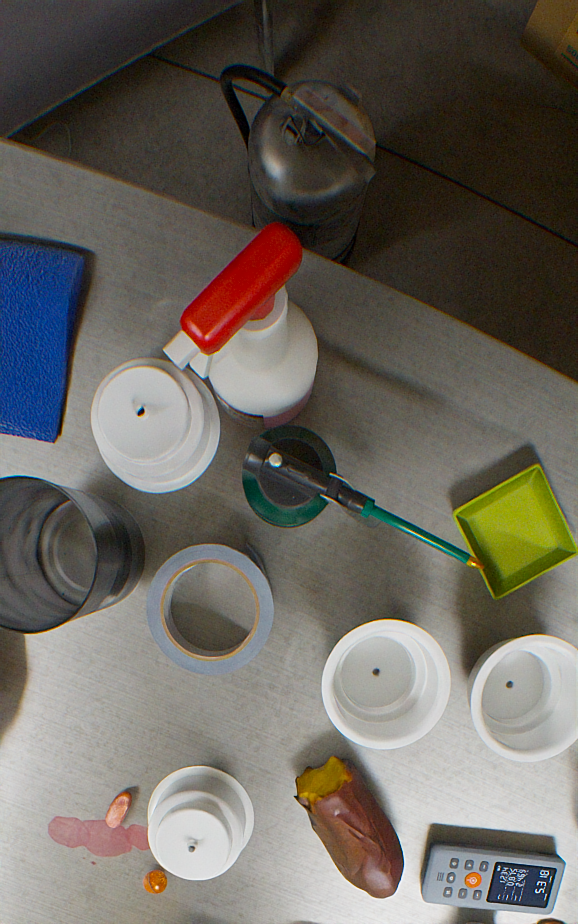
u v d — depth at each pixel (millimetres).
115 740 740
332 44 1057
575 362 1291
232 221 541
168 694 719
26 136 1130
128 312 573
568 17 935
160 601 639
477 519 638
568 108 1089
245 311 358
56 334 570
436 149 1134
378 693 704
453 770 747
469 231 1197
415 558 660
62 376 592
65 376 593
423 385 595
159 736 738
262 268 344
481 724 640
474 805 762
